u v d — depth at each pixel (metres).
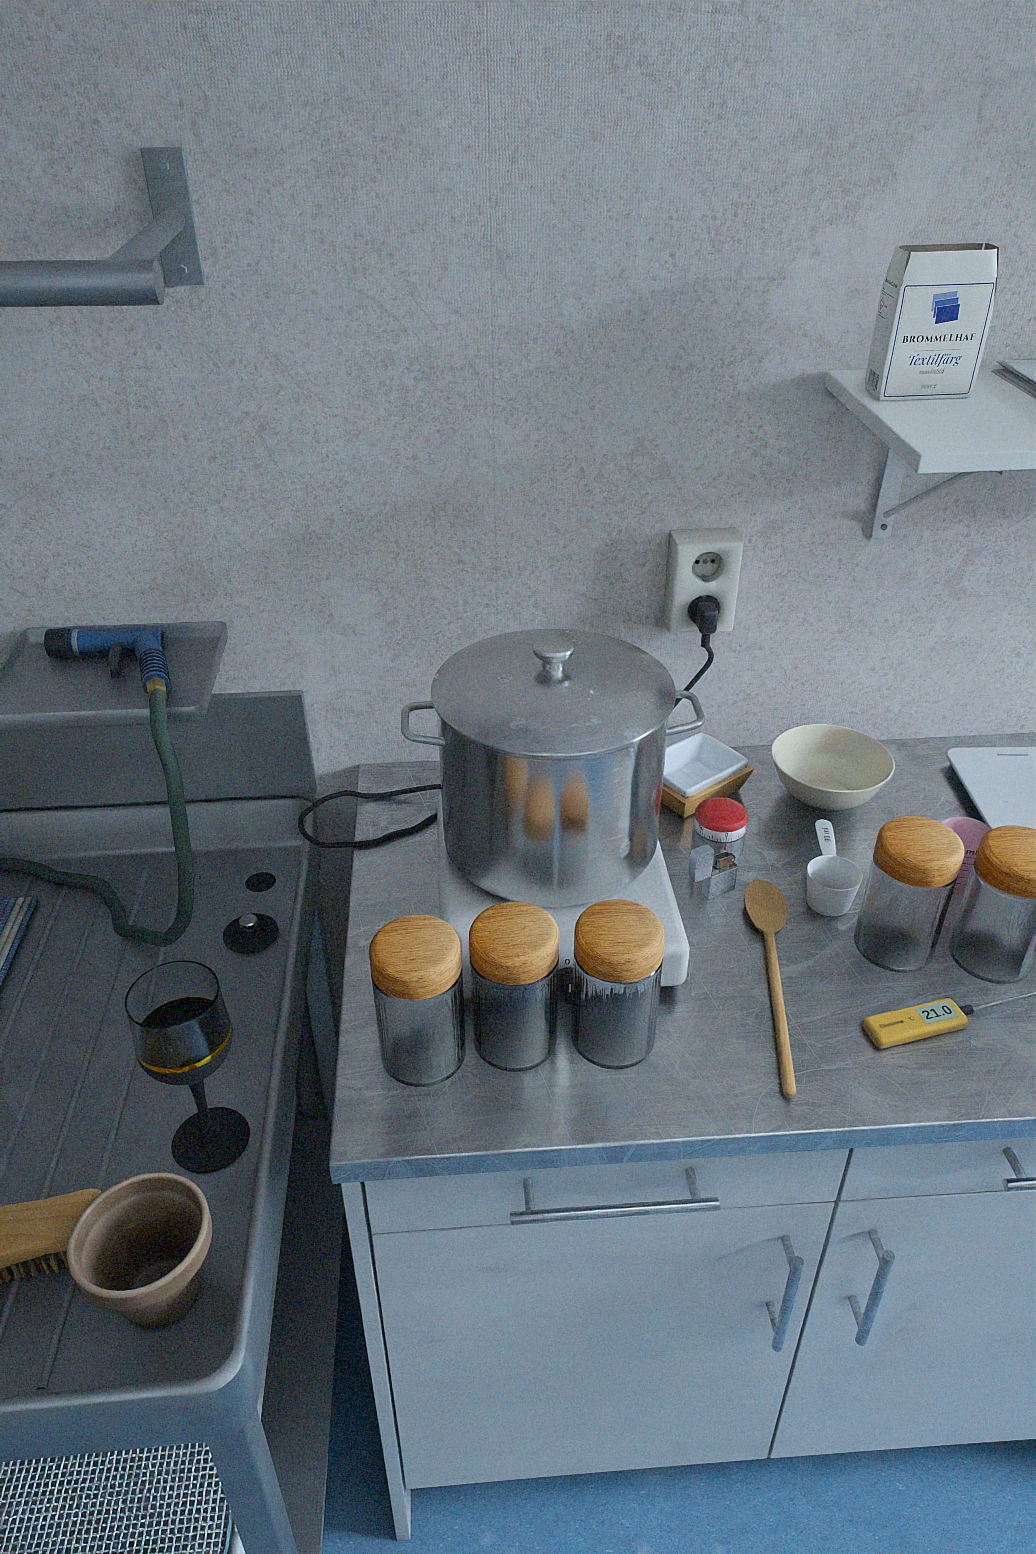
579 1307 1.202
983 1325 1.290
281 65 1.012
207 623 1.323
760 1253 1.167
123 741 1.401
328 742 1.443
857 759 1.404
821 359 1.203
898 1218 1.147
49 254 1.087
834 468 1.276
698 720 1.089
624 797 1.046
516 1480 1.570
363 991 1.125
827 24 1.027
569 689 1.039
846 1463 1.588
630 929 0.978
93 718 1.161
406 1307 1.175
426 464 1.236
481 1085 1.027
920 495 1.204
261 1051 1.205
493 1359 1.252
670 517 1.296
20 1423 0.848
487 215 1.095
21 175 1.047
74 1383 0.921
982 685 1.470
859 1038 1.072
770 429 1.243
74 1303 0.976
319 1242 1.617
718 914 1.218
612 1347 1.257
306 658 1.368
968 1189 1.126
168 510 1.245
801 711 1.472
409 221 1.093
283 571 1.298
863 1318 1.183
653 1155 0.987
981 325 1.075
